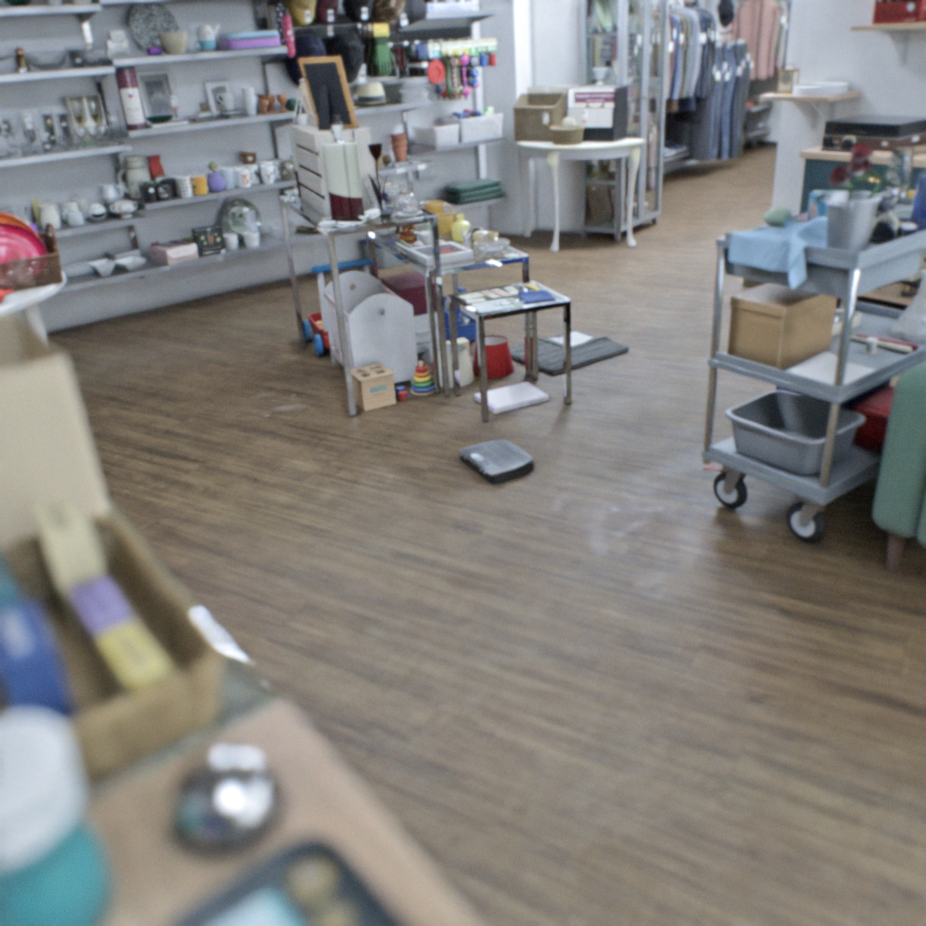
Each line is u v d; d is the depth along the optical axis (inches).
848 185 82.54
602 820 68.43
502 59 240.97
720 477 109.10
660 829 67.34
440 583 99.12
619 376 152.75
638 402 141.95
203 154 207.69
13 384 35.03
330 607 96.29
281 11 198.59
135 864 24.32
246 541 110.19
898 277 92.27
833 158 161.39
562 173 252.62
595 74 232.98
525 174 249.25
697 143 322.71
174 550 109.33
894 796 68.73
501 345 154.67
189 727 28.23
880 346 102.44
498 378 155.56
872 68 171.67
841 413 104.78
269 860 23.54
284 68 212.61
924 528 88.86
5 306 106.79
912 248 89.70
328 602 97.17
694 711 78.46
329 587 99.81
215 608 97.51
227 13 200.64
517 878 64.27
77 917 21.79
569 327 137.17
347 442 135.12
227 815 23.98
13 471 36.12
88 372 172.58
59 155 176.71
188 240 204.62
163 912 22.92
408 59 231.59
